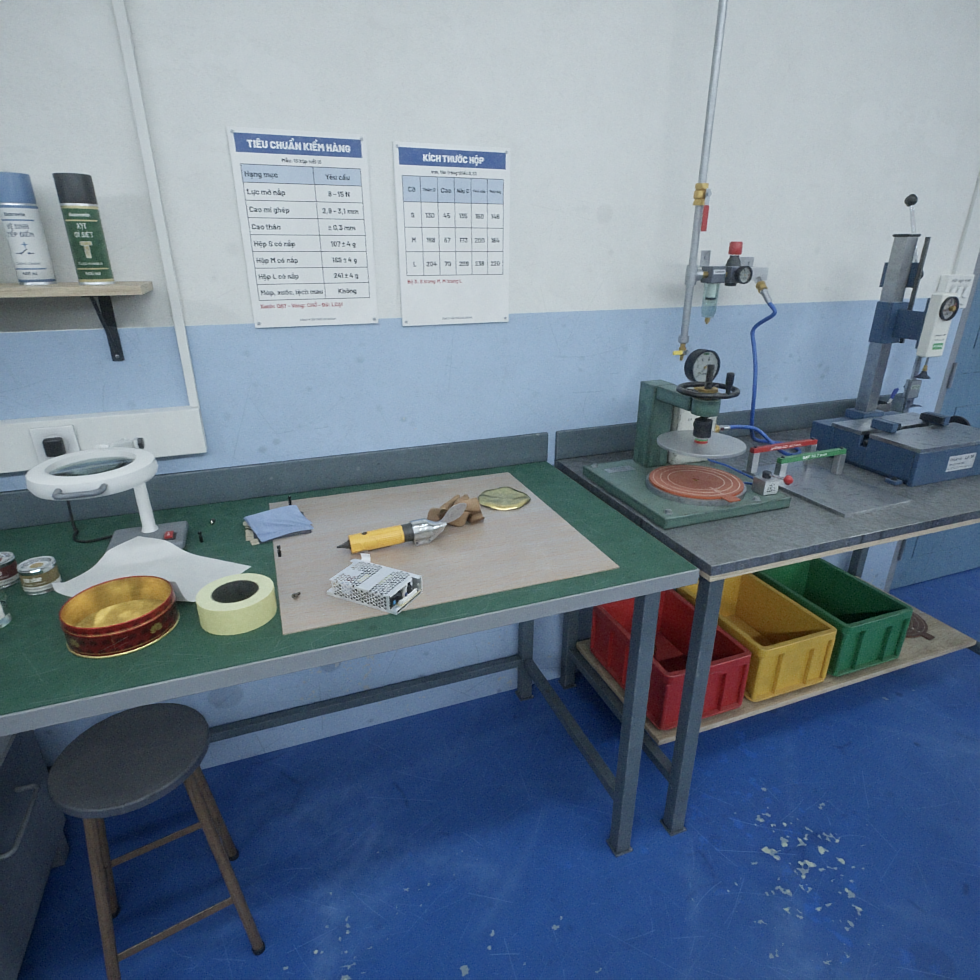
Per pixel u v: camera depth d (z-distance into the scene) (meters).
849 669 1.978
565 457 1.900
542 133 1.551
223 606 1.033
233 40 1.266
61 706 0.886
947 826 1.678
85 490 0.931
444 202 1.518
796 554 1.349
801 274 1.996
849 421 1.900
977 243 2.229
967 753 1.919
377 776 1.832
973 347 2.429
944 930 1.422
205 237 1.372
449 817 1.701
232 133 1.315
